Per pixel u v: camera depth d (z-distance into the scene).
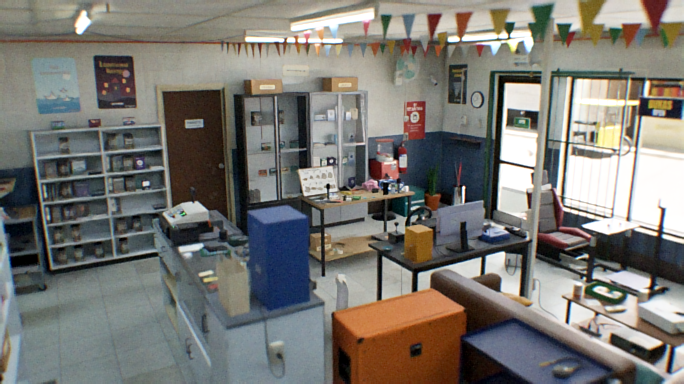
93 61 5.585
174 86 6.047
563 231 5.969
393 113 7.691
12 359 3.147
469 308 3.340
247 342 2.690
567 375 2.396
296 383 2.900
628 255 5.455
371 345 2.904
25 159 5.451
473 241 4.399
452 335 3.183
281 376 2.713
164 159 5.920
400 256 4.067
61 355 4.026
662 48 5.099
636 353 3.715
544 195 5.950
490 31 5.331
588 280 5.194
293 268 2.785
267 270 2.708
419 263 3.919
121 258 5.946
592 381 2.330
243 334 2.669
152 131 6.025
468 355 3.398
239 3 3.024
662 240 5.335
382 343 2.938
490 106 7.164
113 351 4.084
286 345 2.815
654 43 5.162
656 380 2.847
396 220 7.523
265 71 6.577
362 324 3.014
